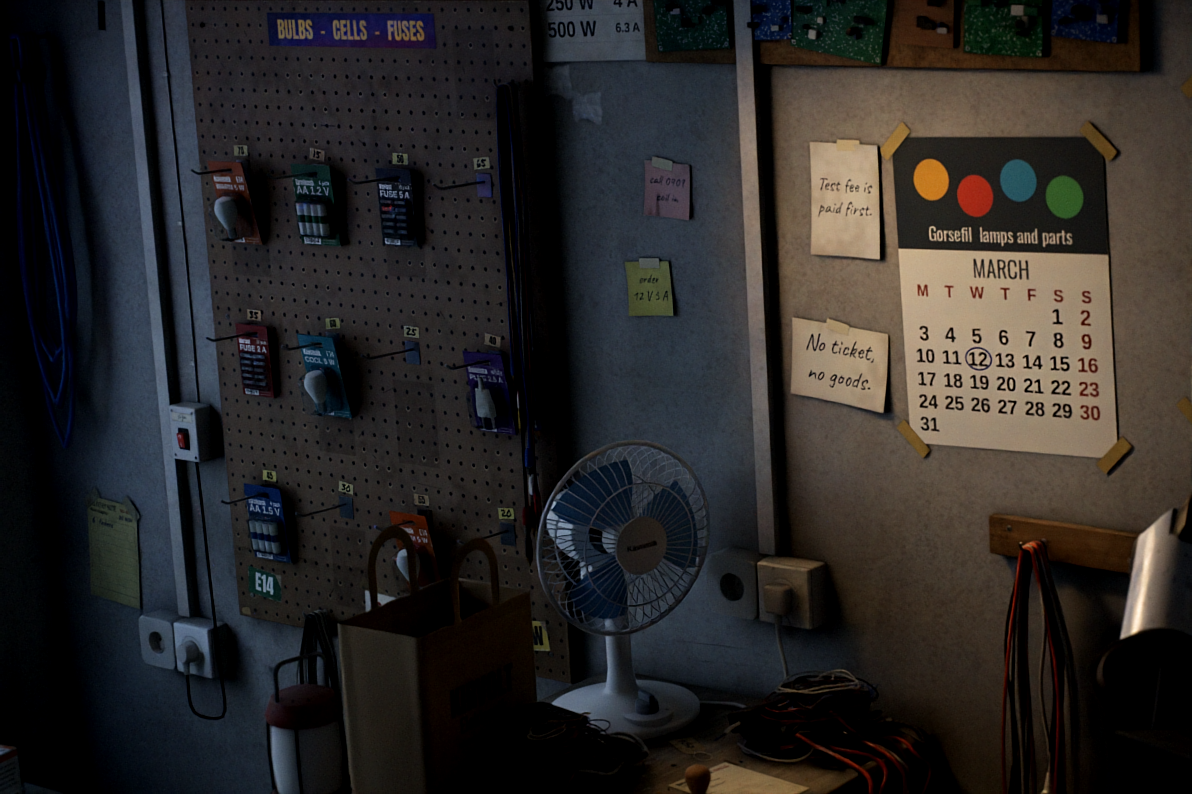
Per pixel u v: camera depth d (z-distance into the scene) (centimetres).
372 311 401.3
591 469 383.0
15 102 436.1
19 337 456.0
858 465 353.4
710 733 358.0
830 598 360.7
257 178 411.2
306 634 420.5
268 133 407.7
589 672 391.2
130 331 440.5
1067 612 337.6
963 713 350.8
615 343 375.5
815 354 353.9
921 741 349.4
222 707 445.0
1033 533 336.4
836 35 340.2
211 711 447.0
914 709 355.6
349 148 397.5
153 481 444.5
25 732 464.7
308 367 408.5
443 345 393.5
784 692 353.8
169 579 447.0
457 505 398.3
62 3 434.7
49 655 467.3
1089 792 340.9
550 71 372.9
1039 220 328.6
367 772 339.2
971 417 340.6
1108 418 328.1
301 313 411.0
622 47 363.6
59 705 470.1
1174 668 242.7
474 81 379.3
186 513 440.5
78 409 453.0
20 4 441.3
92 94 434.6
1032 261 330.4
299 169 402.2
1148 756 224.8
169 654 443.9
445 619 354.9
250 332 416.8
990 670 346.7
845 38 339.5
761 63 349.0
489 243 383.7
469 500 396.5
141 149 427.2
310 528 419.5
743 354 361.7
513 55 373.8
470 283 387.6
